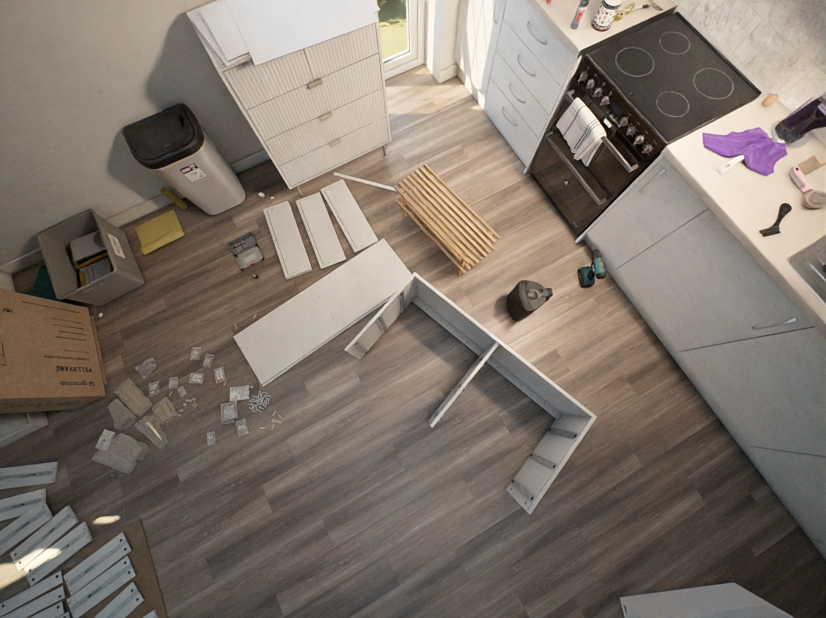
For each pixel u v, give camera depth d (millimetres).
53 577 1804
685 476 1920
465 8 2163
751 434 1765
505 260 2276
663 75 1542
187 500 1913
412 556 1830
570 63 1670
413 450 1970
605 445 1967
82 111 1708
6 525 1889
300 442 1988
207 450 1981
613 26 1603
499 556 1827
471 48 2301
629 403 2027
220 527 1876
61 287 2024
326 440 1989
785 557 1812
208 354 2127
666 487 1906
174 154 1829
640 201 1690
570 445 1624
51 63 1502
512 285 2229
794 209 1341
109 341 2157
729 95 1509
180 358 2124
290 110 1777
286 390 2067
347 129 2074
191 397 2061
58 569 1831
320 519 1881
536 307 1922
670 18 1633
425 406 2034
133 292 2242
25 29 1379
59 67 1526
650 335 2133
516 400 2038
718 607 1614
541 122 2044
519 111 2173
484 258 2281
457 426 2002
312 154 2105
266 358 2103
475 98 2626
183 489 1928
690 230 1529
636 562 1813
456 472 1937
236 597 1789
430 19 2356
